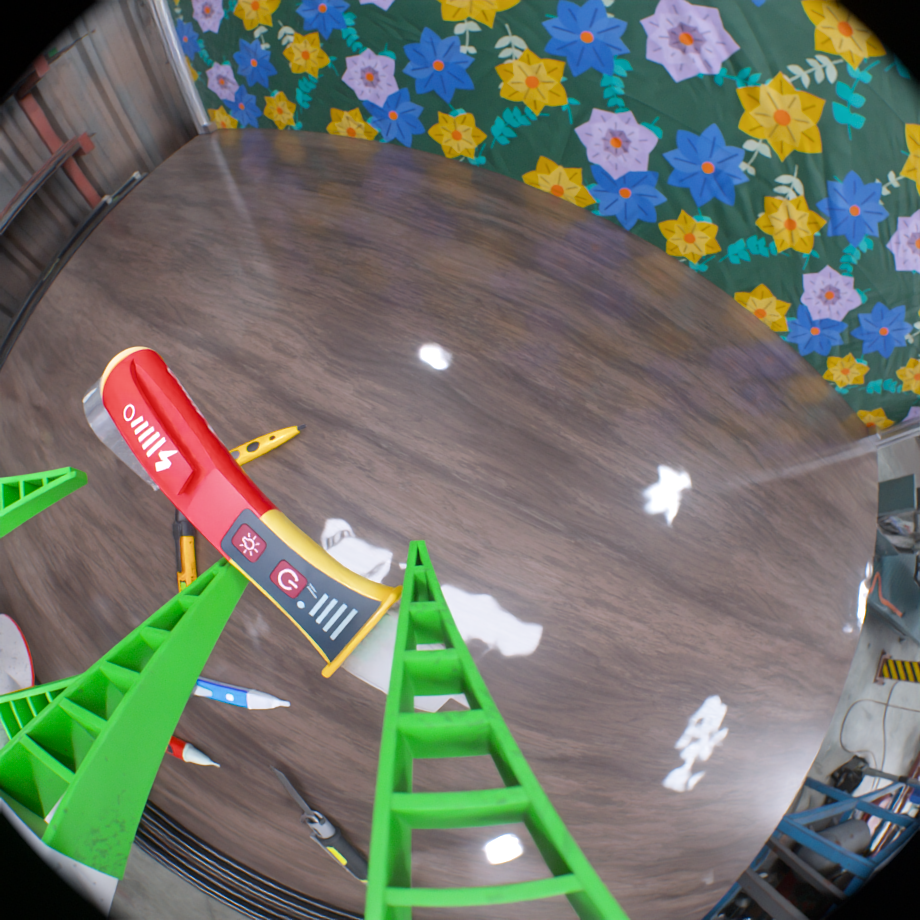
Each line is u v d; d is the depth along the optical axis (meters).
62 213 0.580
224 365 0.378
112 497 0.320
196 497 0.077
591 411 0.408
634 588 0.361
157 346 0.375
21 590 0.252
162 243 0.421
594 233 0.491
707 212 0.392
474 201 0.482
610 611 0.353
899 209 0.162
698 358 0.450
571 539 0.369
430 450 0.377
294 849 0.235
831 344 0.425
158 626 0.061
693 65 0.205
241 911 0.152
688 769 0.304
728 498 0.400
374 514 0.356
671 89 0.252
